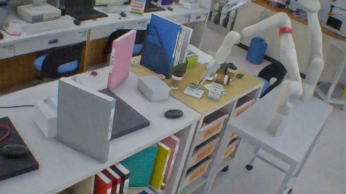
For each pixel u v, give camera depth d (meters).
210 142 2.342
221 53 2.063
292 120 2.102
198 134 2.119
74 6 3.357
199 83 2.178
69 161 1.408
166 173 2.066
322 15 5.324
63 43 2.983
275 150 1.786
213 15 6.550
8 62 3.225
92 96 1.317
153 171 1.969
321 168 3.294
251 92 2.631
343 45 4.293
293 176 2.782
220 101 2.142
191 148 2.090
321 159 3.438
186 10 4.291
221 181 2.855
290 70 1.829
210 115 2.407
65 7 3.270
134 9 3.642
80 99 1.347
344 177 3.225
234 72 2.401
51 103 1.541
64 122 1.437
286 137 1.909
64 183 1.294
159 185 1.975
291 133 1.960
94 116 1.355
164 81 2.218
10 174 1.234
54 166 1.360
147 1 4.138
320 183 3.073
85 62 3.308
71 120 1.415
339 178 3.196
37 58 2.813
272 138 1.870
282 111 1.822
